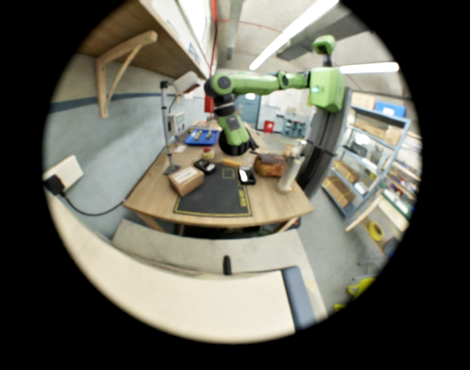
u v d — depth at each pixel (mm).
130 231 201
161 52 194
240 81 244
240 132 296
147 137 474
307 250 628
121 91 215
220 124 287
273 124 4189
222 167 550
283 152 2464
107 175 204
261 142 950
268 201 375
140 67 251
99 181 164
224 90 230
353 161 2951
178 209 302
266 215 318
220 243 261
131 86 259
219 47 2484
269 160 479
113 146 237
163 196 338
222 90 228
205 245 247
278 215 316
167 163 529
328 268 357
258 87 282
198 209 318
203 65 1389
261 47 2217
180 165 516
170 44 163
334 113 413
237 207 343
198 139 833
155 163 513
